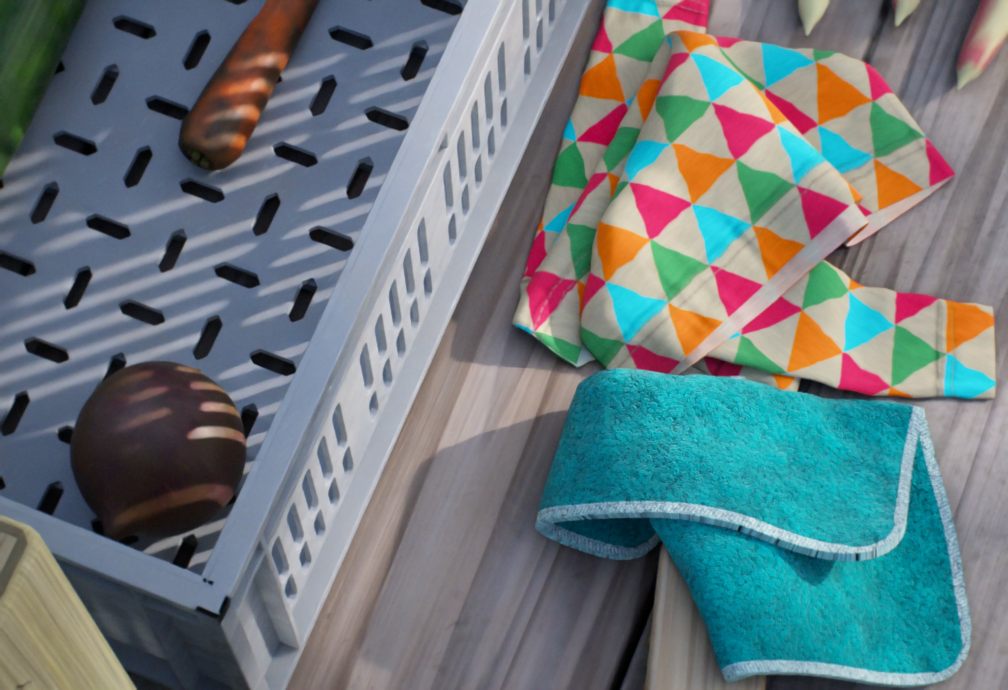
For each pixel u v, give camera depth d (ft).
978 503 3.478
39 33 3.577
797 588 3.302
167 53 3.694
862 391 3.528
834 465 3.420
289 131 3.645
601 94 3.700
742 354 3.516
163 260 3.626
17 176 3.626
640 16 3.743
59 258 3.580
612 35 3.734
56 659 1.349
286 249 3.579
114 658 1.464
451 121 3.155
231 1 3.775
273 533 2.969
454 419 3.533
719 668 3.273
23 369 3.520
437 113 3.082
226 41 3.699
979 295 3.588
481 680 3.400
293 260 3.573
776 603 3.275
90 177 3.624
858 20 3.748
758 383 3.464
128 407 3.289
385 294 3.236
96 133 3.649
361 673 3.406
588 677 3.399
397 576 3.453
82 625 1.373
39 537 1.257
